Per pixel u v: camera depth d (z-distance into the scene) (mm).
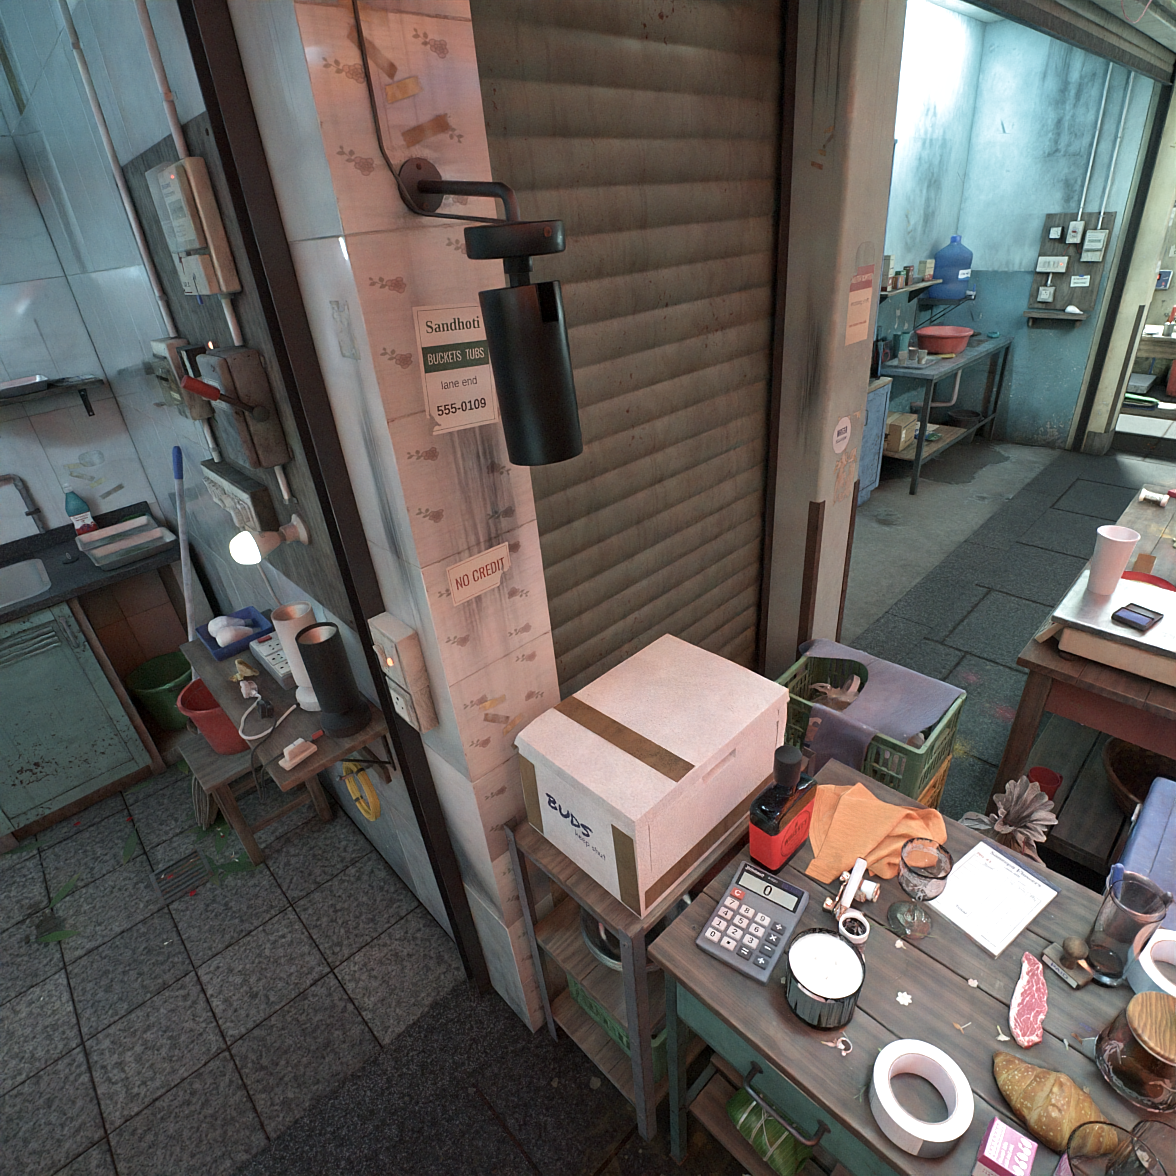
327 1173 1424
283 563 1541
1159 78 3455
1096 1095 788
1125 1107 773
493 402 987
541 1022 1669
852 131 1399
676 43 1214
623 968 1118
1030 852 1552
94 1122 1536
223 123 836
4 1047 1703
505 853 1349
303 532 1284
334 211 764
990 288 4854
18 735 2224
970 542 3757
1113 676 1556
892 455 4403
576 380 1300
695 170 1341
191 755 2099
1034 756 2065
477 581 1074
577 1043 1525
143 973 1874
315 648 1282
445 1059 1620
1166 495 2306
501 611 1133
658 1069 1393
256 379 1105
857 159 1442
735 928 1010
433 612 1034
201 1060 1654
